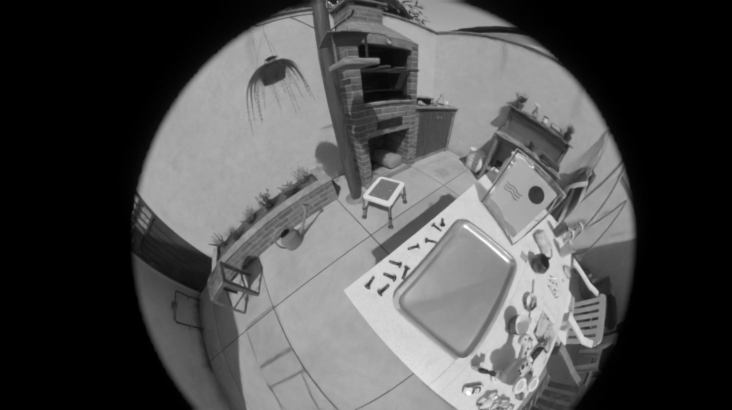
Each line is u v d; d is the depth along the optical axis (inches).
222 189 31.98
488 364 9.90
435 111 53.42
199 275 35.82
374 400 24.98
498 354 10.26
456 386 9.25
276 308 39.11
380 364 31.21
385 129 46.21
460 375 9.91
